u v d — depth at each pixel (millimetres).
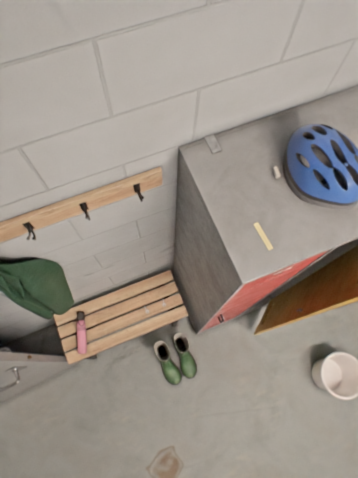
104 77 767
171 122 1002
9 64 654
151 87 848
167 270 2556
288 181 1082
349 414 2549
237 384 2595
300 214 1062
